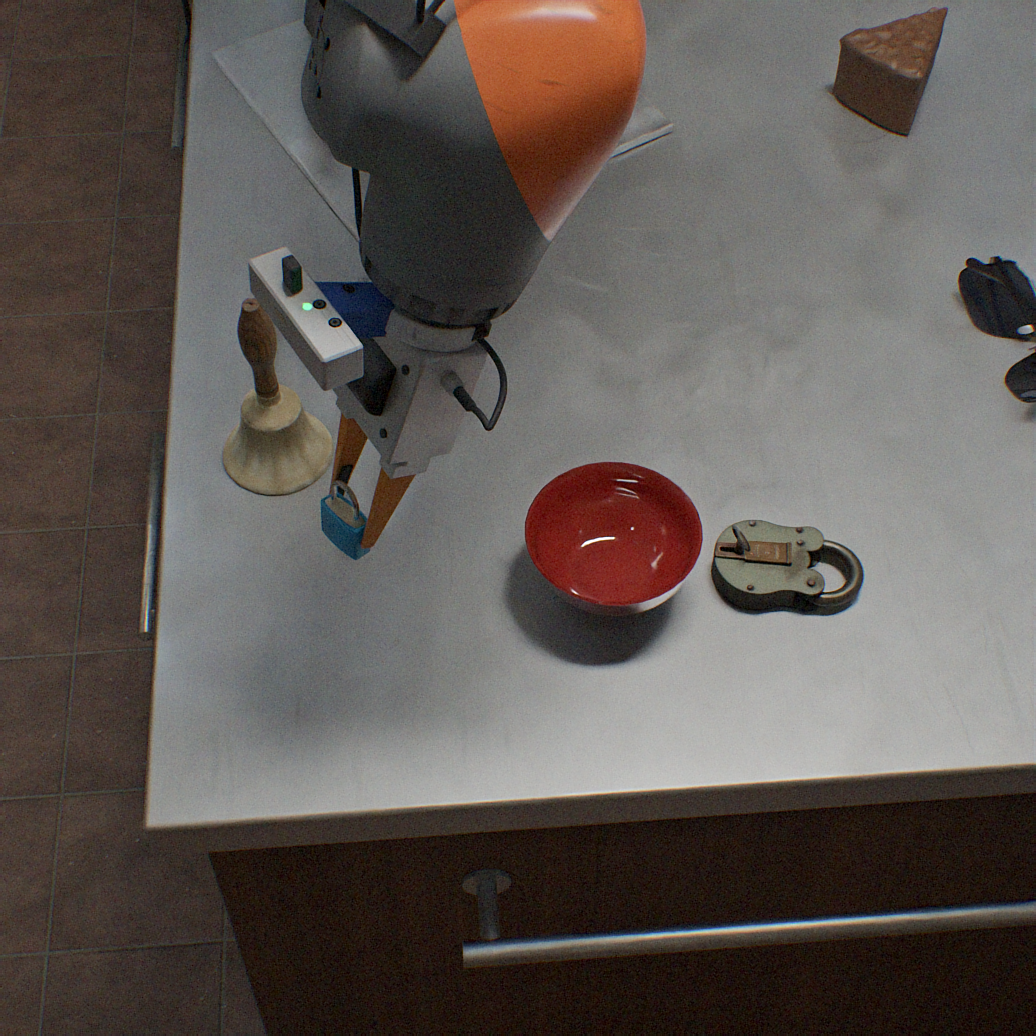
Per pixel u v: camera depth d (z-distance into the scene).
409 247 0.915
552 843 1.198
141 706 2.129
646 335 1.354
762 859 1.246
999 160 1.481
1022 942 1.412
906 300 1.379
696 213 1.439
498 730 1.137
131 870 1.996
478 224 0.892
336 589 1.205
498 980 1.385
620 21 0.848
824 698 1.154
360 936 1.295
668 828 1.194
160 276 2.581
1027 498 1.258
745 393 1.318
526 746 1.130
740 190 1.456
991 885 1.316
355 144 0.866
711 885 1.274
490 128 0.847
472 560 1.221
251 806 1.102
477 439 1.288
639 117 1.498
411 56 0.843
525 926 1.305
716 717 1.144
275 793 1.108
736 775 1.118
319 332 0.920
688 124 1.507
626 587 1.193
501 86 0.839
